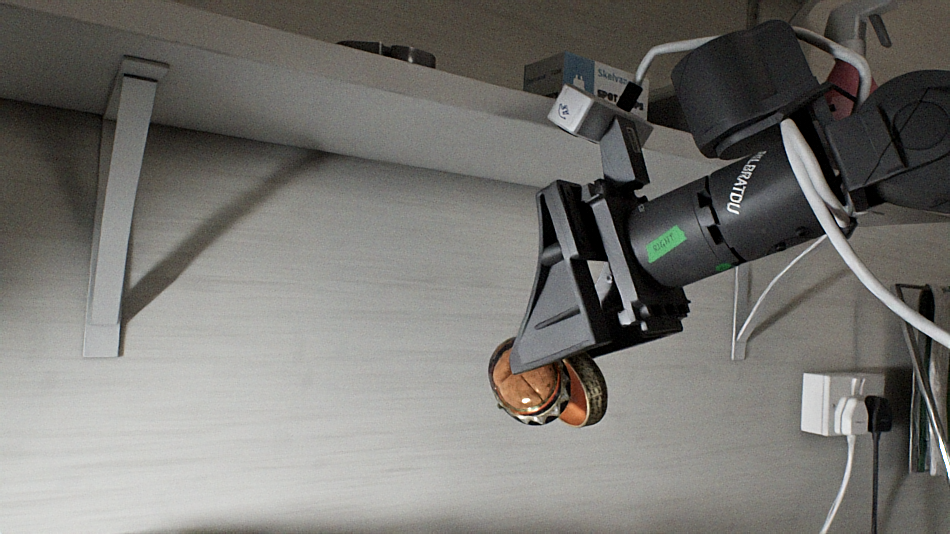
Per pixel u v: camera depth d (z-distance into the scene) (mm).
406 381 677
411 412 680
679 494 876
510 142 548
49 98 497
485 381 725
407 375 678
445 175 700
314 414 629
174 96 471
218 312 585
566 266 408
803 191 351
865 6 848
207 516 580
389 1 668
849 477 974
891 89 337
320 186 632
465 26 713
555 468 773
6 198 508
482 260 723
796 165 349
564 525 780
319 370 631
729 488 926
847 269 1072
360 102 457
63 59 403
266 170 607
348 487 646
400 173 674
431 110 466
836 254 1056
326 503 635
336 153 637
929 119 323
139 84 419
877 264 1116
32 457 516
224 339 588
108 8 348
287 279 616
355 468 649
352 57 416
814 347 1027
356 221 650
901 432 1153
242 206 596
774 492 977
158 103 492
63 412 526
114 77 434
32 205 516
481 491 722
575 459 788
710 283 907
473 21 718
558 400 444
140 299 554
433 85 444
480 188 722
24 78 449
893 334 1141
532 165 637
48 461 521
